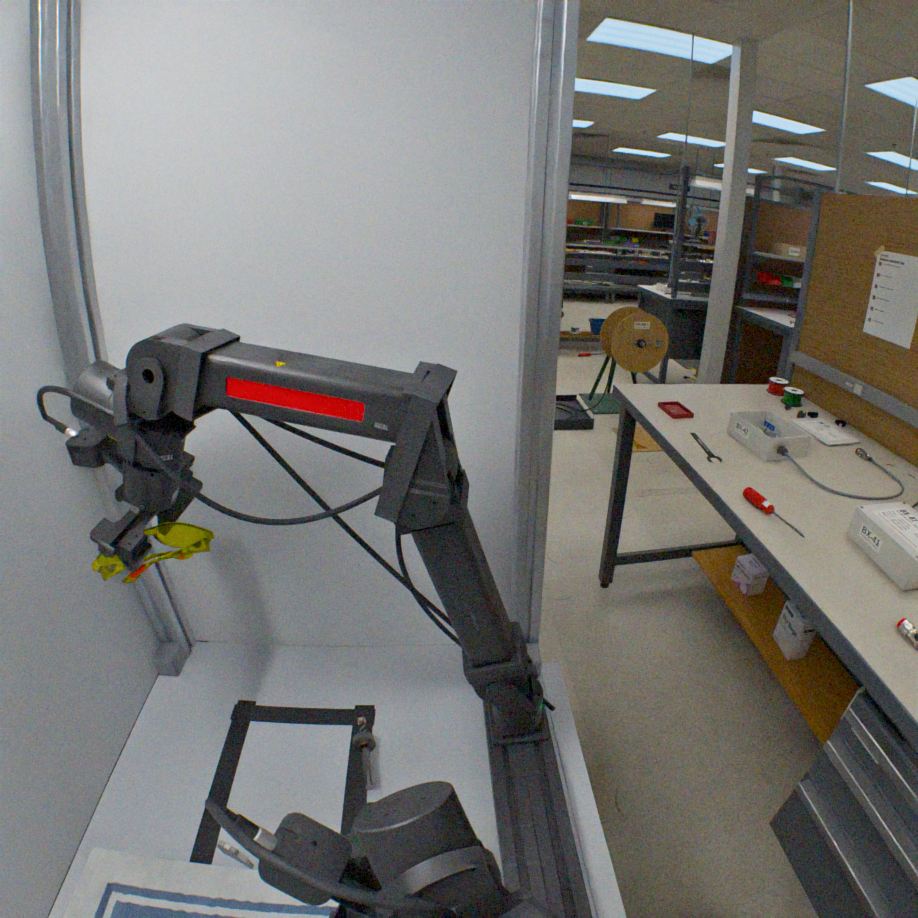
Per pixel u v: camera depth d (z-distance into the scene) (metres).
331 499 0.633
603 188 11.768
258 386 0.379
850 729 0.706
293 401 0.387
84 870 0.335
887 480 1.226
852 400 1.602
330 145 0.473
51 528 0.431
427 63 0.456
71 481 0.474
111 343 0.502
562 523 2.600
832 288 1.664
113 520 0.548
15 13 0.290
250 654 0.688
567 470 3.138
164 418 0.403
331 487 0.626
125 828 0.395
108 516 0.546
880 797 0.609
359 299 0.544
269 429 0.582
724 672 1.703
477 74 0.469
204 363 0.367
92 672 0.465
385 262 0.533
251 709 0.596
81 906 0.302
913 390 1.332
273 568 0.660
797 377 1.902
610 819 1.188
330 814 0.479
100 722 0.458
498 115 0.490
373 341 0.565
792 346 1.910
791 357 1.870
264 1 0.395
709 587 2.159
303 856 0.223
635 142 8.782
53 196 0.397
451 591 0.468
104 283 0.474
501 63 0.468
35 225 0.390
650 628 1.922
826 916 0.655
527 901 0.205
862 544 0.935
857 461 1.332
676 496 2.901
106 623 0.512
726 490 1.155
